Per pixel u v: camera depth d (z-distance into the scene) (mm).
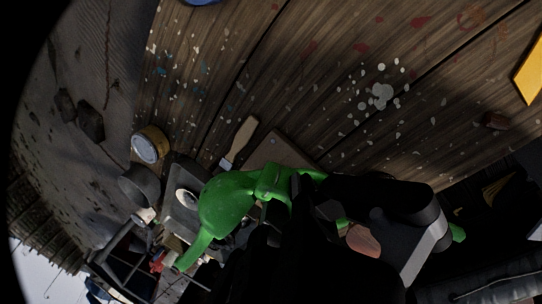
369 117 322
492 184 1097
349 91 293
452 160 321
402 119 301
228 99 344
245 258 90
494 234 1400
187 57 303
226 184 141
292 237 77
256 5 235
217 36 273
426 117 289
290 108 332
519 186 1003
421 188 58
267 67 294
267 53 280
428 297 1211
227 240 491
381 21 221
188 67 315
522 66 193
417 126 301
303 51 269
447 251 1655
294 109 332
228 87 329
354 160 370
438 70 241
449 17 194
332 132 344
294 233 78
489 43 197
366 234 304
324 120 333
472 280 1047
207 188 143
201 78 326
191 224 686
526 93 212
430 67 242
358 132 333
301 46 264
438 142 308
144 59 315
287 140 365
